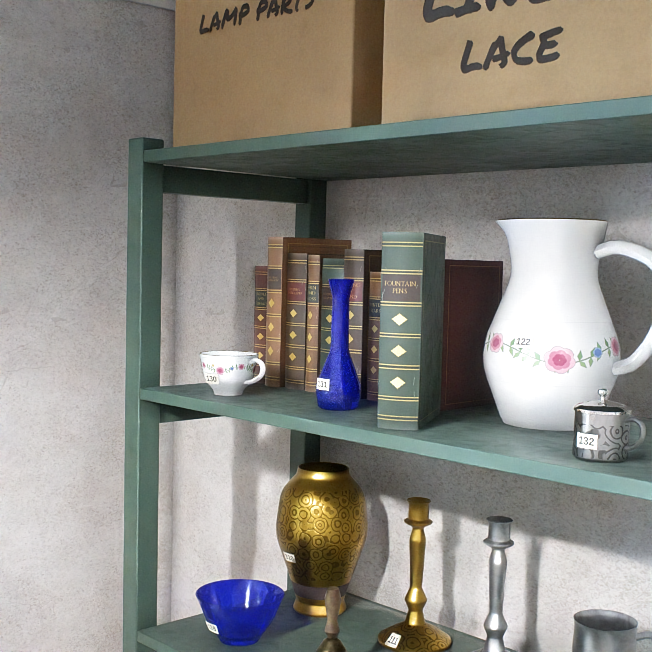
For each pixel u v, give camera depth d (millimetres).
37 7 1925
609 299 1442
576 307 1224
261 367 1466
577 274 1235
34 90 1932
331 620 1398
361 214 1788
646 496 953
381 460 1768
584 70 1039
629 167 1415
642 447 1135
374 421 1279
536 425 1243
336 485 1640
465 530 1639
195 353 2145
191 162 1520
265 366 1626
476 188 1606
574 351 1207
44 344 1980
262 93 1393
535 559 1543
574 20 1045
